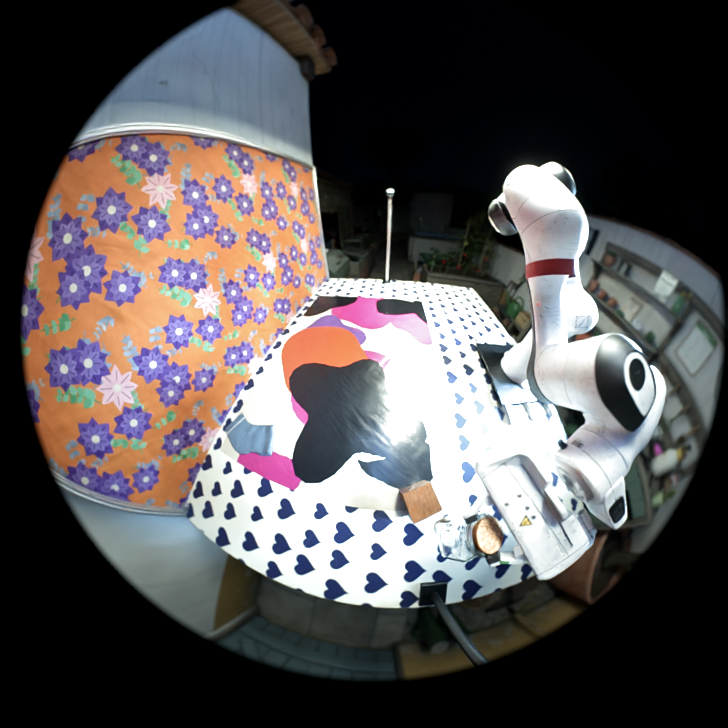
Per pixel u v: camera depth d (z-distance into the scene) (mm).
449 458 308
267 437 334
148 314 152
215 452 268
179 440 187
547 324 166
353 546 160
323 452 330
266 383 480
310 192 723
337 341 652
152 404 144
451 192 4467
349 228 3263
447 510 211
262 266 517
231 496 193
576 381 87
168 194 123
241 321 448
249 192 354
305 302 902
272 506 206
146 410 126
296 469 288
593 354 72
